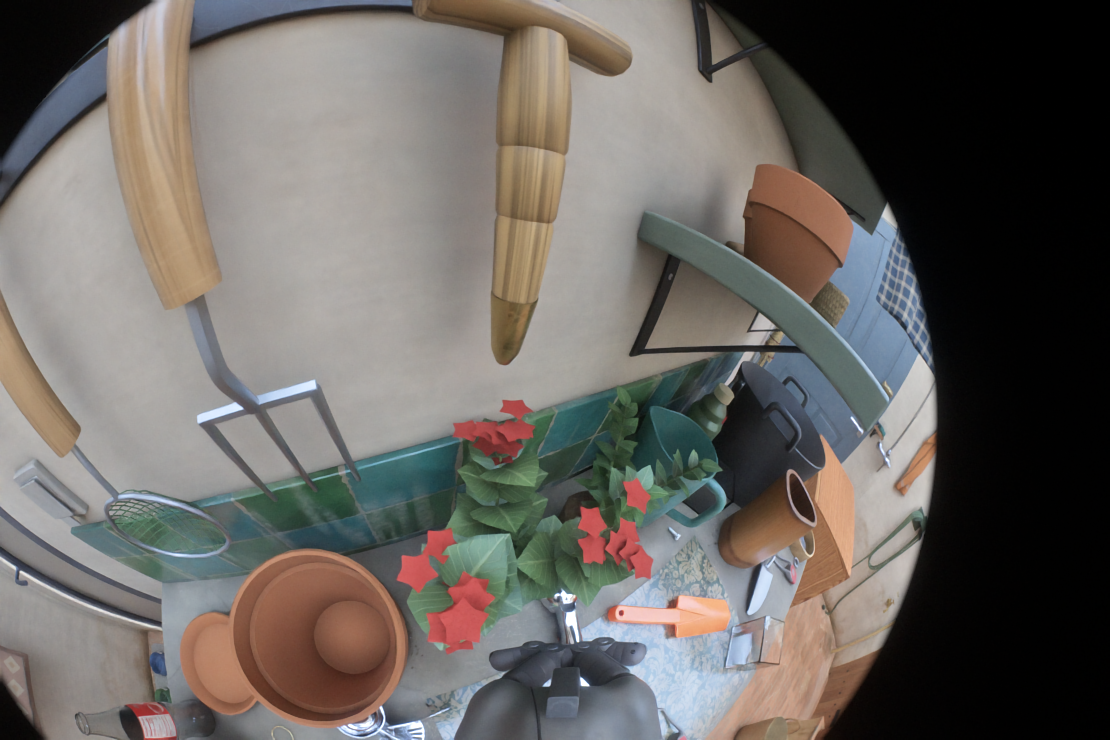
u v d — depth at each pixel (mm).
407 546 362
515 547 219
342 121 66
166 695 467
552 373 224
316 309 126
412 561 138
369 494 248
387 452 226
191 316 68
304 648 235
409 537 364
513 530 191
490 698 100
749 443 300
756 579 237
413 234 114
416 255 123
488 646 269
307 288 116
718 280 97
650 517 322
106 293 65
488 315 163
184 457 153
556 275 154
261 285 106
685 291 202
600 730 56
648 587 291
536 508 224
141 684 428
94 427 101
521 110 51
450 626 103
